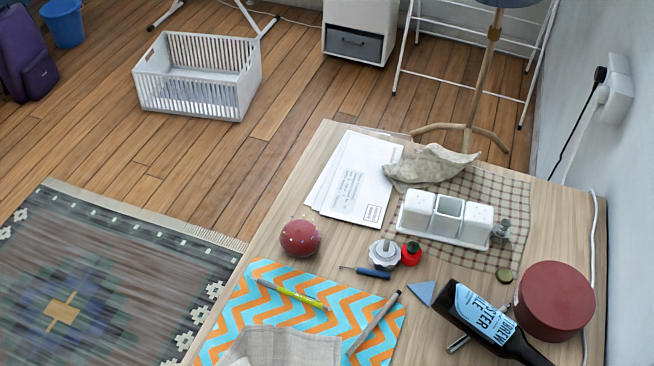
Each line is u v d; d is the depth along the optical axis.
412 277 0.810
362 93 2.351
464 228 0.823
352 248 0.846
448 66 2.528
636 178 0.808
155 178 1.964
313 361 0.706
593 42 1.392
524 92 2.404
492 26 1.569
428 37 2.714
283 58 2.535
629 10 1.064
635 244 0.737
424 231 0.860
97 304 1.577
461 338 0.727
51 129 2.161
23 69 2.167
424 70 2.500
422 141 2.138
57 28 2.491
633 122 0.891
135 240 1.756
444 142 2.137
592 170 1.103
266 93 2.337
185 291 1.624
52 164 2.008
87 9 2.918
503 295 0.788
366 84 2.400
